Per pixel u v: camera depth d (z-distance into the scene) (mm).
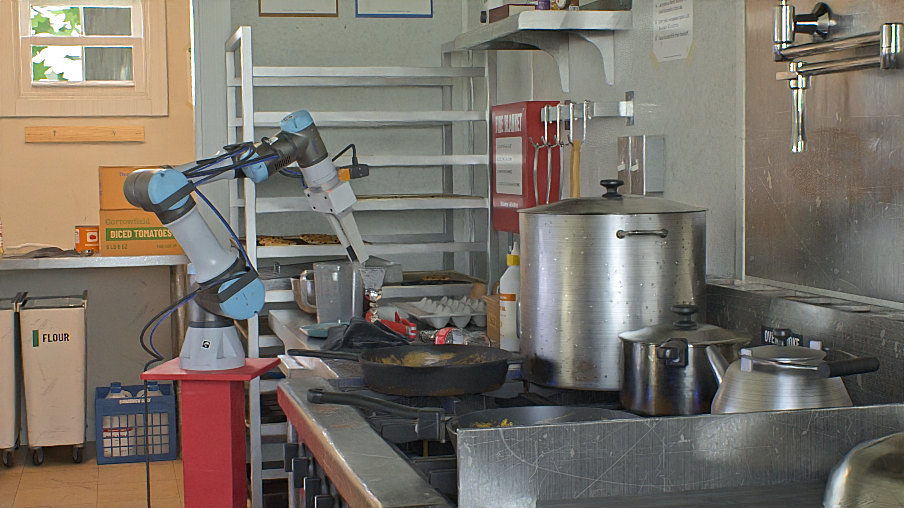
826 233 2092
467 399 2393
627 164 2770
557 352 2175
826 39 2072
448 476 1611
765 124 2276
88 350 6403
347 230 2773
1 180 6265
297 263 3975
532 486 1463
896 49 1775
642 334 1969
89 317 6394
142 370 6465
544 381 2199
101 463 5917
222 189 4005
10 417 5811
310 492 2015
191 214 2591
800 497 1466
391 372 2122
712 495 1480
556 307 2171
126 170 5877
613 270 2129
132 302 6434
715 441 1508
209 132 3986
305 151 2701
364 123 4036
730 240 2422
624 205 2163
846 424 1543
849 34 2010
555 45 3231
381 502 1470
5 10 6204
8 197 6277
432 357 2333
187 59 6416
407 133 4134
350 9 4071
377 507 1460
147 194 2561
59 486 5529
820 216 2108
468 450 1444
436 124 4055
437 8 4130
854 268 2016
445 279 4006
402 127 4130
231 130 3952
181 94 6421
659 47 2706
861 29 1977
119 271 6411
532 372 2225
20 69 6254
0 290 6296
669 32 2655
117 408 5917
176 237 2609
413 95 4131
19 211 6292
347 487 1622
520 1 3611
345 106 4086
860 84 1984
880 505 1344
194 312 2748
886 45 1779
